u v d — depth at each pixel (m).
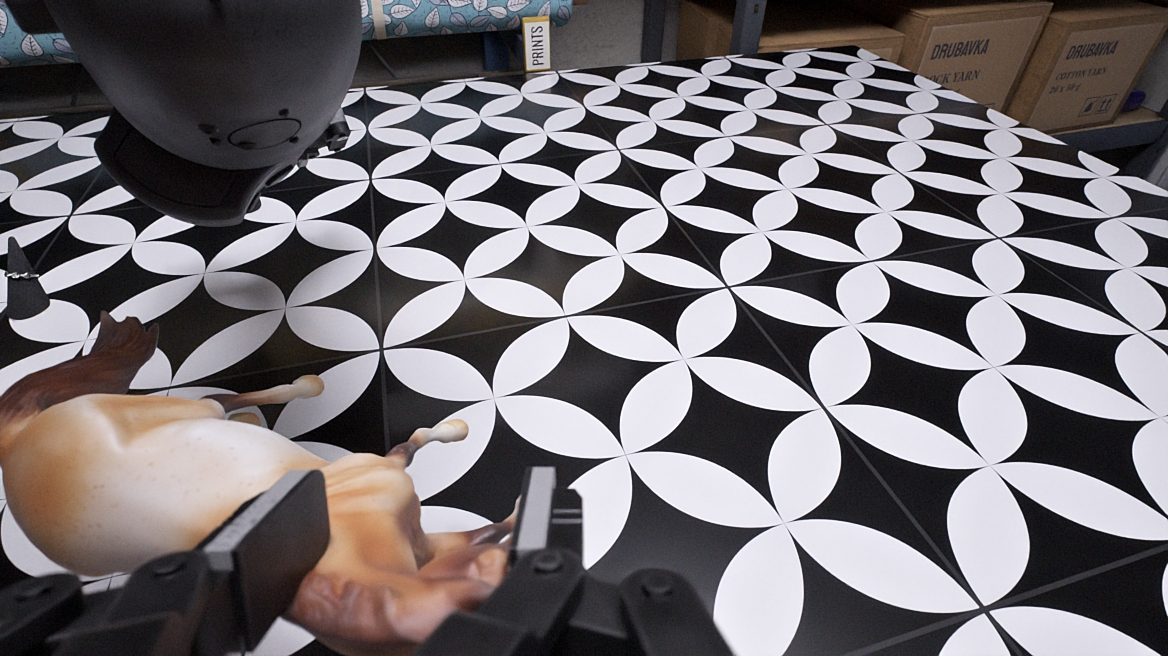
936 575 0.309
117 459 0.173
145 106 0.200
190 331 0.448
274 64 0.191
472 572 0.137
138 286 0.490
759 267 0.517
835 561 0.314
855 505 0.340
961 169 0.662
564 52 1.384
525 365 0.424
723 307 0.475
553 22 0.942
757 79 0.880
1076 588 0.304
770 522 0.331
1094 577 0.309
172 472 0.176
